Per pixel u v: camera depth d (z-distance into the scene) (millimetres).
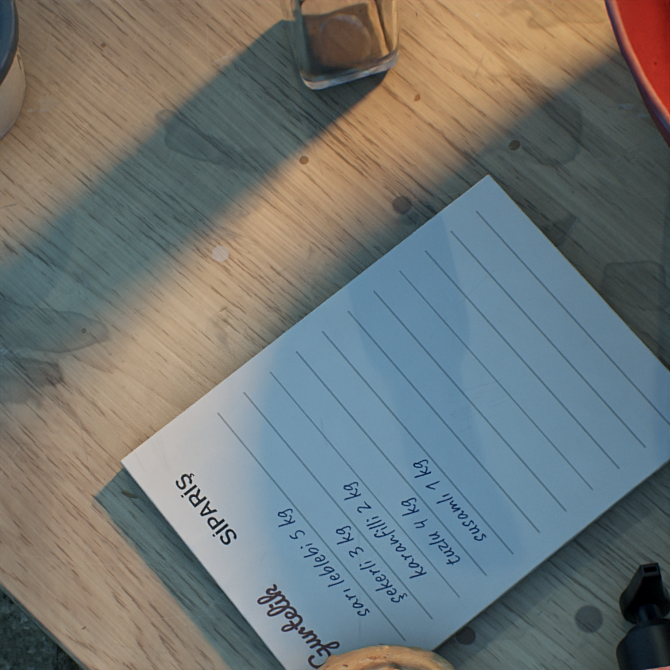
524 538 685
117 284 739
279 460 702
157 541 710
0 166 757
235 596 689
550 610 689
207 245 740
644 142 736
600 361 701
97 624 703
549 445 694
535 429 696
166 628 700
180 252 740
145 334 732
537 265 713
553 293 710
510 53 751
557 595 691
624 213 728
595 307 707
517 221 719
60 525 715
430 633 679
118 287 739
